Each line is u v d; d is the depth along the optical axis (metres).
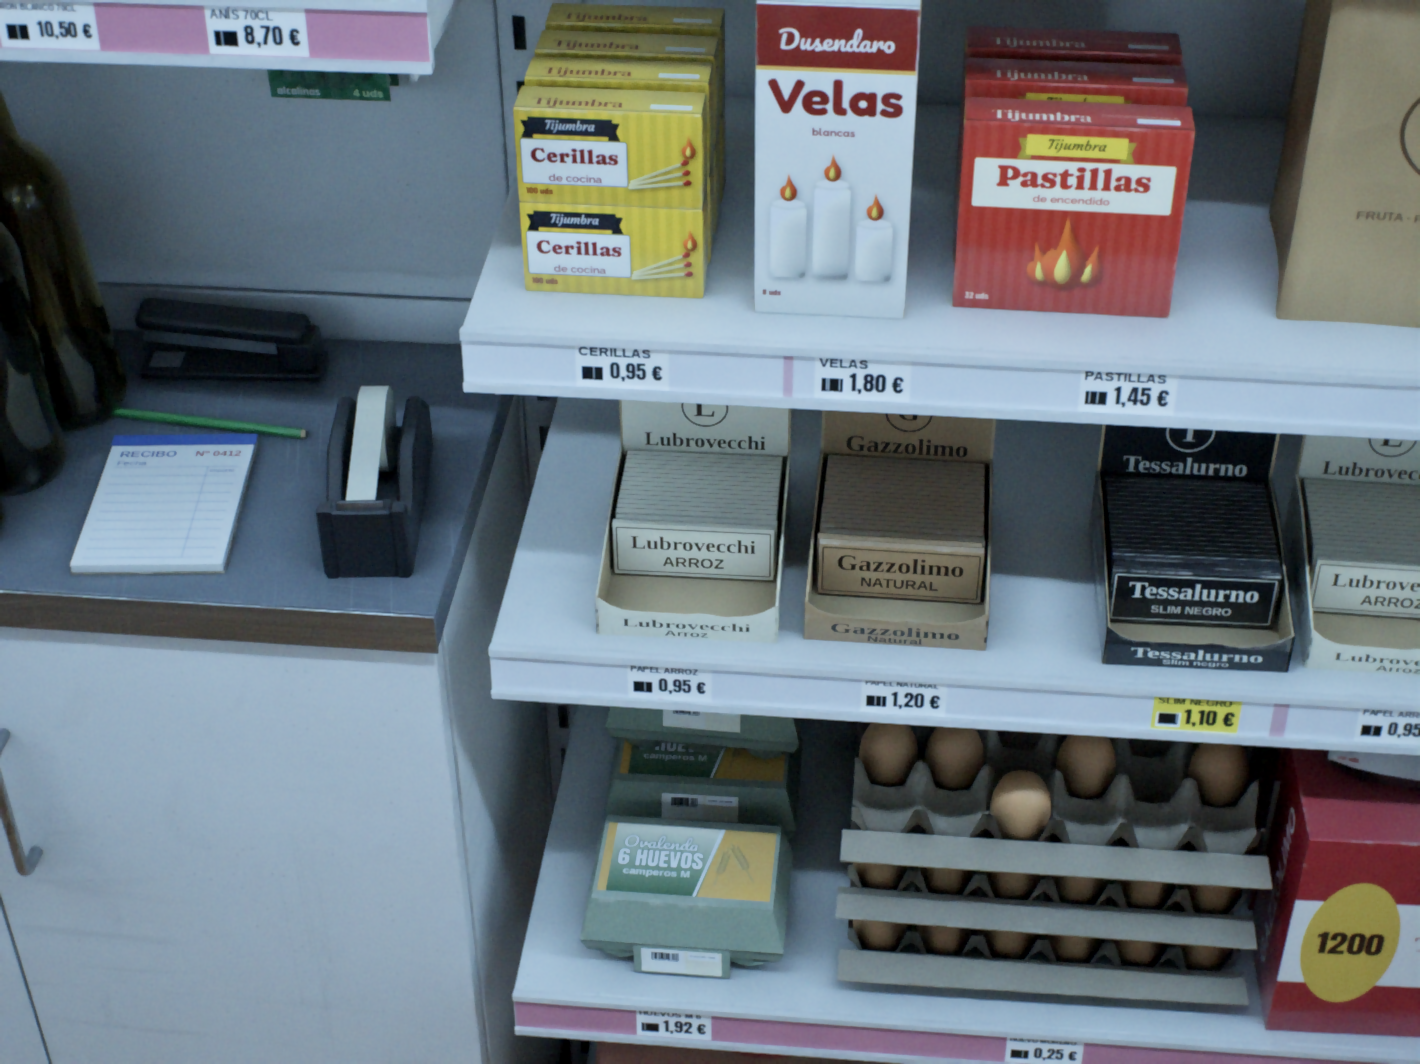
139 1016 1.743
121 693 1.525
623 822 1.679
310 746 1.538
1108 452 1.520
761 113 1.240
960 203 1.281
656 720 1.703
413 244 1.652
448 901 1.622
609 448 1.640
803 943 1.675
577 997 1.634
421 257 1.658
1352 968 1.555
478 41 1.544
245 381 1.662
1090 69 1.299
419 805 1.563
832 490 1.517
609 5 1.377
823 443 1.549
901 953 1.637
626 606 1.492
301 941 1.666
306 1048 1.746
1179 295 1.333
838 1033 1.627
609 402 1.688
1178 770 1.615
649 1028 1.644
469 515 1.541
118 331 1.719
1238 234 1.391
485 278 1.356
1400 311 1.300
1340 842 1.480
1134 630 1.468
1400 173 1.250
